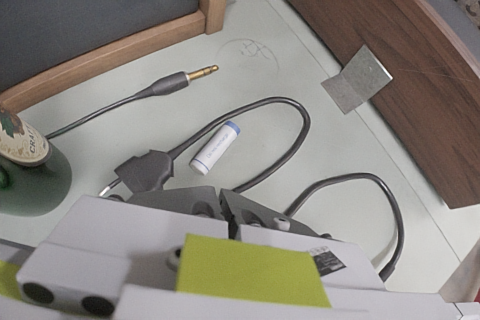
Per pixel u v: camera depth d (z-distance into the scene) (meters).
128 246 0.060
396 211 0.227
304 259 0.056
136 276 0.052
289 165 0.226
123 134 0.207
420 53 0.188
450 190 0.223
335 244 0.084
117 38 0.203
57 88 0.200
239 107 0.234
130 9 0.186
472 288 1.156
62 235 0.056
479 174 0.192
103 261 0.053
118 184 0.195
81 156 0.196
